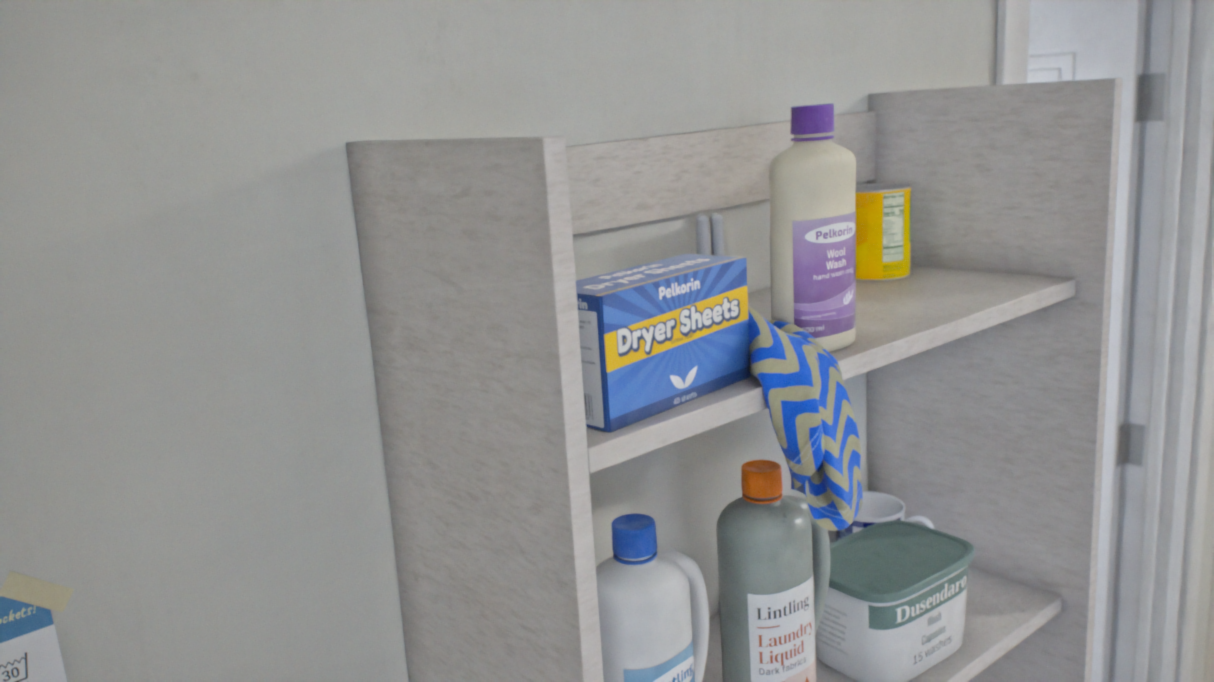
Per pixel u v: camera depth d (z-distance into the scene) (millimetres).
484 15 891
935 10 1329
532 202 644
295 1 782
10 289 683
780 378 790
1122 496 2262
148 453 756
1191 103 1996
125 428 743
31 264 689
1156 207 2083
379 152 781
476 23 887
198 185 753
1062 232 1110
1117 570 2304
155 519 765
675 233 1079
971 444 1244
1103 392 1120
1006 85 1125
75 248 705
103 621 751
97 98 702
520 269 669
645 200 1025
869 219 1160
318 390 836
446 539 823
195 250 758
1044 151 1107
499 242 682
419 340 793
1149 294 2126
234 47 757
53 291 700
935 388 1266
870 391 1341
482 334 721
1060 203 1105
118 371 734
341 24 808
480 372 733
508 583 762
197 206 754
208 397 779
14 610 710
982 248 1183
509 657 782
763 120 1145
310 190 809
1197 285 2053
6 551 702
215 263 768
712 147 1077
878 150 1261
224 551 803
